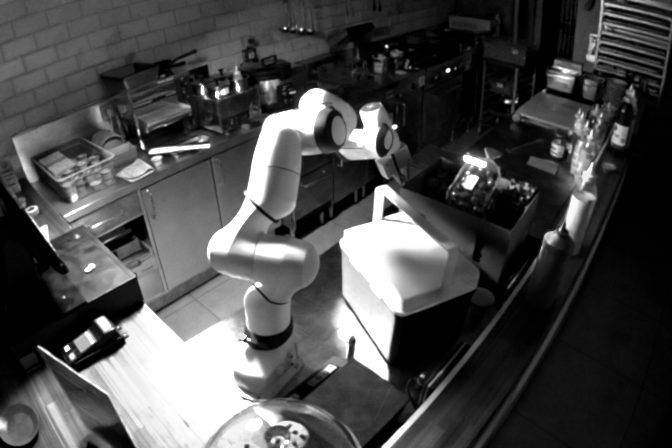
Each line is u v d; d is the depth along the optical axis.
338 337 1.177
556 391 1.666
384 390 0.936
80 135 2.543
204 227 2.615
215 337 1.270
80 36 2.306
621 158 1.328
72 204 2.145
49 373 1.193
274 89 2.620
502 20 3.830
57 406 1.091
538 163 1.679
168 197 2.384
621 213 2.535
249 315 1.042
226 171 2.541
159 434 0.979
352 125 1.105
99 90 2.507
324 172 2.858
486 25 3.734
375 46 3.618
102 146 2.474
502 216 1.209
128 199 2.248
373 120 1.262
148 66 2.419
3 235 1.202
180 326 2.615
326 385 0.986
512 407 1.581
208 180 2.493
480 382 0.782
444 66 3.286
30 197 2.198
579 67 2.213
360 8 3.428
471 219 1.124
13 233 1.198
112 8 2.336
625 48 2.372
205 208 2.562
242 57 2.974
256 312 1.014
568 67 2.283
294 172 0.941
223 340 1.254
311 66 3.185
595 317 1.915
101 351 1.207
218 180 2.534
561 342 1.871
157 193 2.334
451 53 3.396
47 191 2.339
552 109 2.129
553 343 1.885
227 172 2.548
